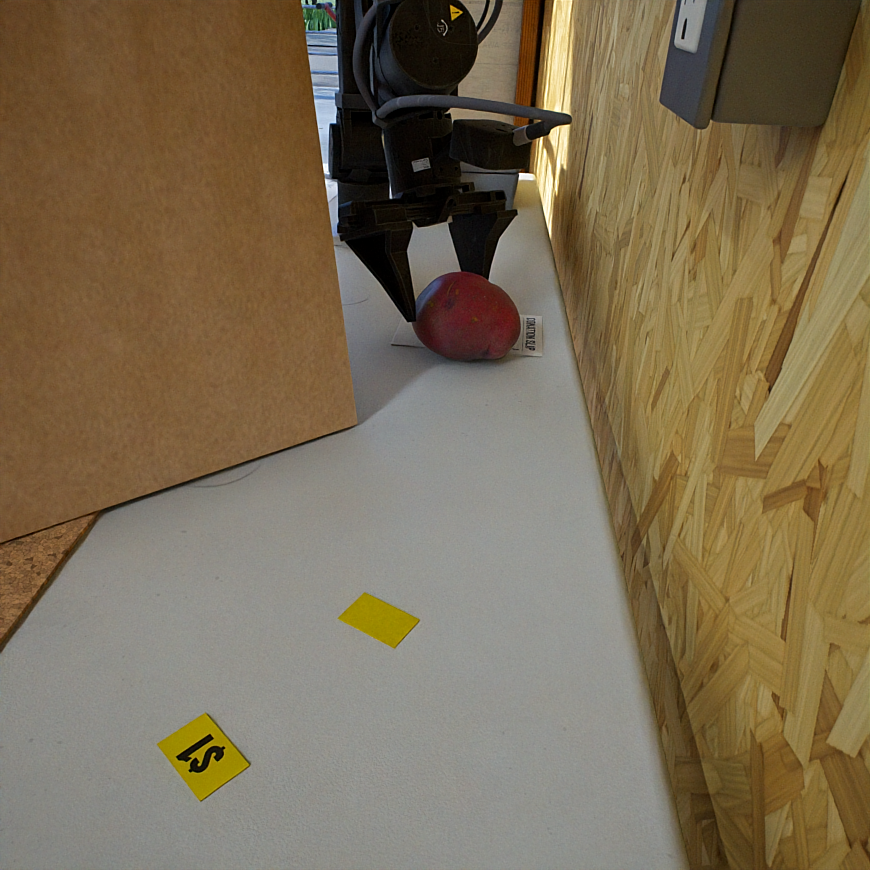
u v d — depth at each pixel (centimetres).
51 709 31.0
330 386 48.9
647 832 27.3
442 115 56.5
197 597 36.8
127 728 30.3
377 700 31.9
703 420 38.3
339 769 29.1
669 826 27.7
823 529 25.0
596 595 37.9
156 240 38.4
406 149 56.4
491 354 58.8
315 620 35.8
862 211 23.8
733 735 31.7
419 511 43.4
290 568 38.9
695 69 27.0
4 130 32.3
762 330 31.3
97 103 34.4
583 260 84.8
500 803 28.1
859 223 23.9
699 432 38.9
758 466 30.8
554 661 34.1
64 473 39.7
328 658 33.8
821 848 23.8
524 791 28.5
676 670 40.2
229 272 41.5
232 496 44.1
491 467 47.6
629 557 52.8
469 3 181.9
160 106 36.2
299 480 45.7
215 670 33.0
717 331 37.1
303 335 46.4
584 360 79.3
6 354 35.7
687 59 28.2
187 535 40.9
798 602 26.5
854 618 22.7
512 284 76.9
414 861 26.1
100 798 27.7
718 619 34.3
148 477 42.9
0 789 27.9
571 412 54.2
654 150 53.2
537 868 26.1
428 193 56.0
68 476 39.9
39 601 36.2
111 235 36.8
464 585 38.2
